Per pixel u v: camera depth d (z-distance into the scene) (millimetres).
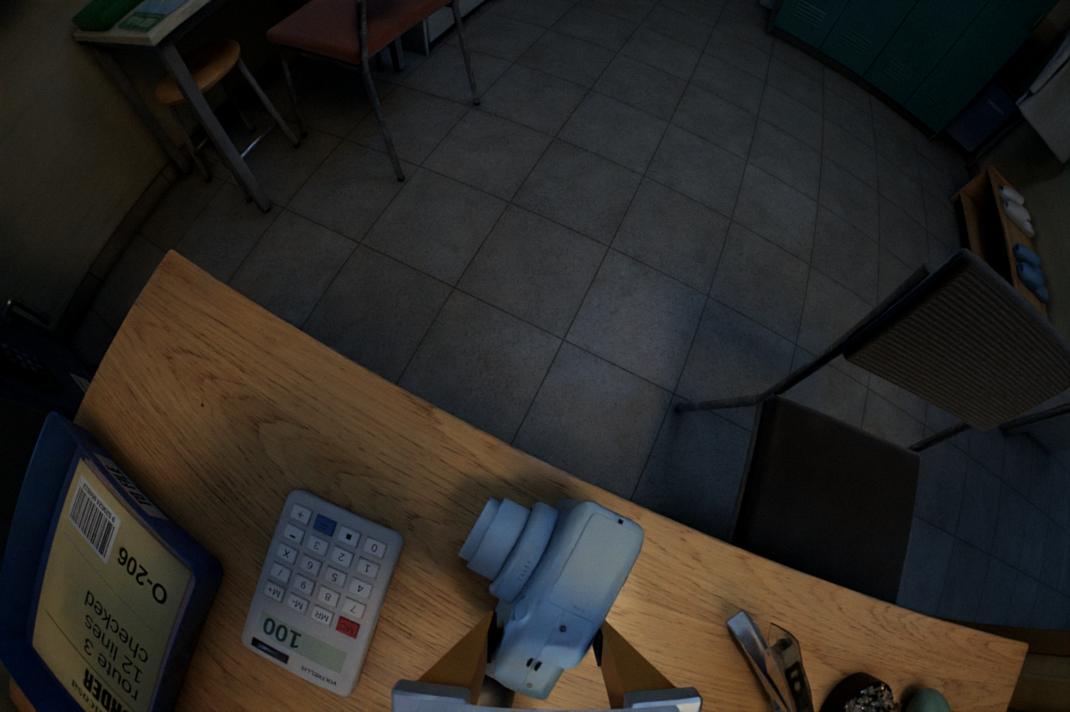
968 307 358
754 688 284
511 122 1408
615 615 303
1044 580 988
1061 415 894
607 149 1401
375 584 283
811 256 1346
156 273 359
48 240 805
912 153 1691
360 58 880
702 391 1152
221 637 261
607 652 186
